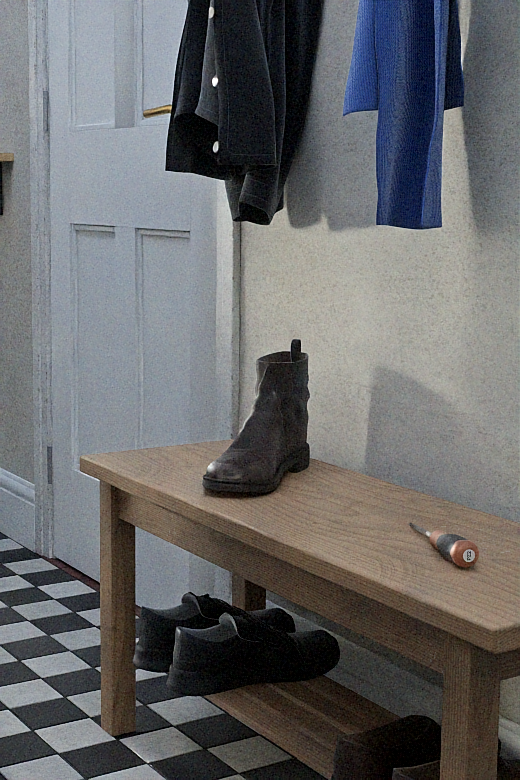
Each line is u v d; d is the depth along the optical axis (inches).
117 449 108.71
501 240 68.07
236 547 68.54
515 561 59.72
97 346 111.76
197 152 83.90
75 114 112.12
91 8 108.24
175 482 75.01
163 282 100.89
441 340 72.69
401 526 65.74
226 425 91.96
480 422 70.42
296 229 84.05
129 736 82.61
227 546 69.33
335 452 82.09
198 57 80.10
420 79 70.19
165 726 84.09
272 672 76.98
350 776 61.43
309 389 84.06
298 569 63.65
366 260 78.00
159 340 102.11
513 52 66.38
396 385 76.38
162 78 98.79
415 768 60.18
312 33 80.03
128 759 79.18
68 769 77.70
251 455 73.08
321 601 62.14
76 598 110.17
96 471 80.32
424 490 74.86
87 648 98.25
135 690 82.81
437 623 53.34
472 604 53.37
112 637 81.38
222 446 85.77
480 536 64.01
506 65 66.87
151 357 103.45
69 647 98.41
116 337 107.41
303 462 78.41
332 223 80.67
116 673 81.86
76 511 116.68
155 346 102.75
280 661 77.22
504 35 66.85
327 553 60.65
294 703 74.03
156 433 103.62
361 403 79.41
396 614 57.25
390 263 76.07
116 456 82.11
